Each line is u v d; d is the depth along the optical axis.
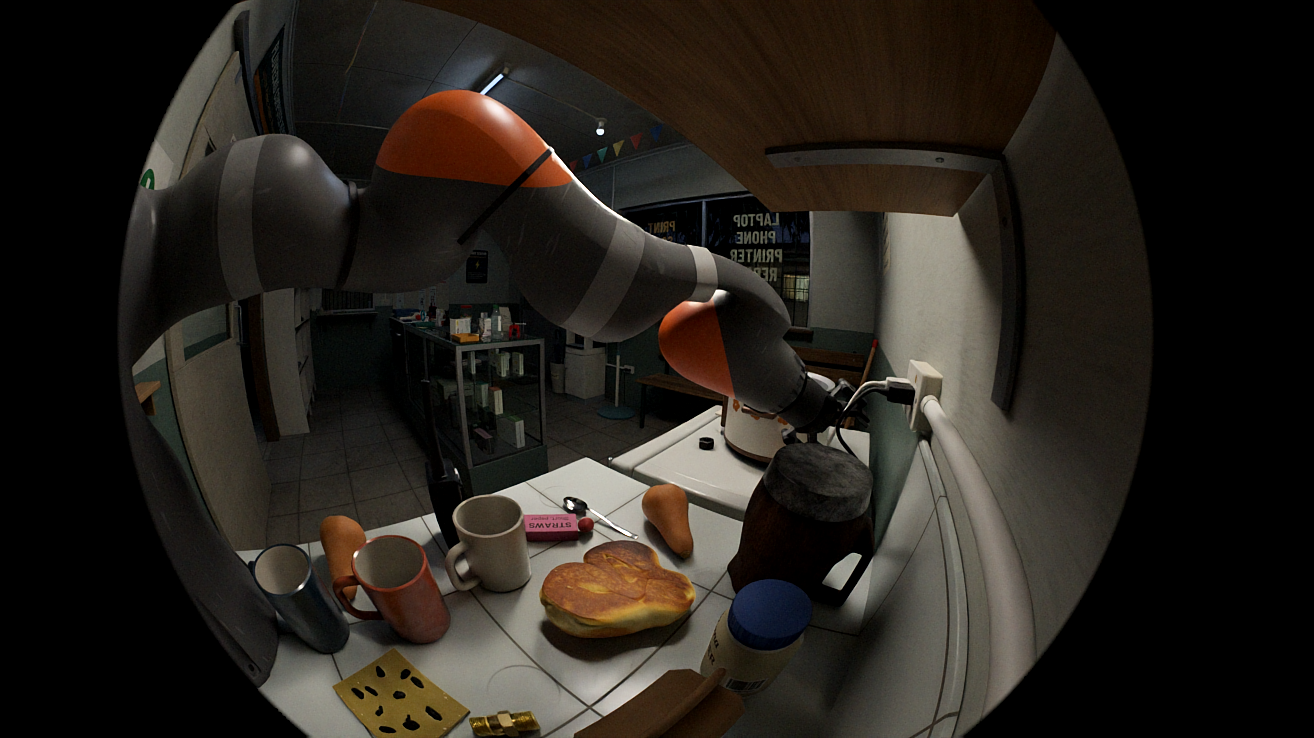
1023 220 0.077
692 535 0.403
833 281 2.117
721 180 2.618
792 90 0.113
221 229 0.072
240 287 0.107
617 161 3.335
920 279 0.410
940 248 0.277
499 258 4.715
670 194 2.961
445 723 0.078
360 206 0.210
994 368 0.124
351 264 0.203
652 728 0.066
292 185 0.121
